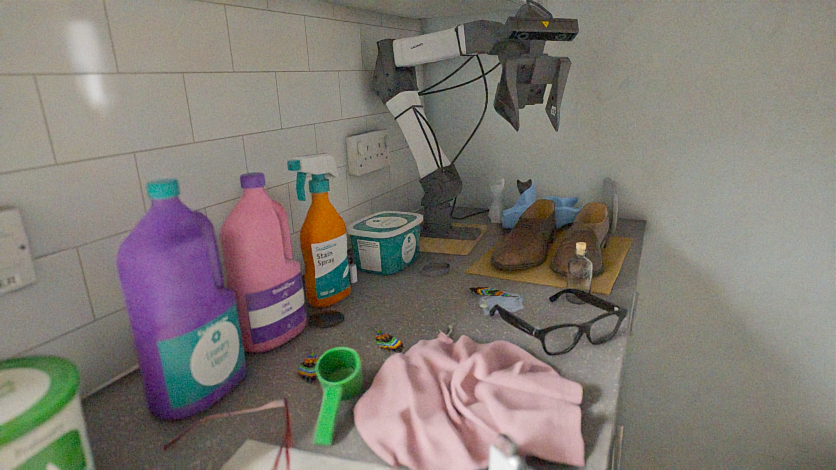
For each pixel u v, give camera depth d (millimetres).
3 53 536
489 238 1212
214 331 608
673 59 1182
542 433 512
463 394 582
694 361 1355
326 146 1065
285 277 741
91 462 473
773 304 1236
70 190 610
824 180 1124
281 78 923
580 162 1336
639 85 1227
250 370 694
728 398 1344
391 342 750
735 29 1116
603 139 1296
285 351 739
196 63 755
